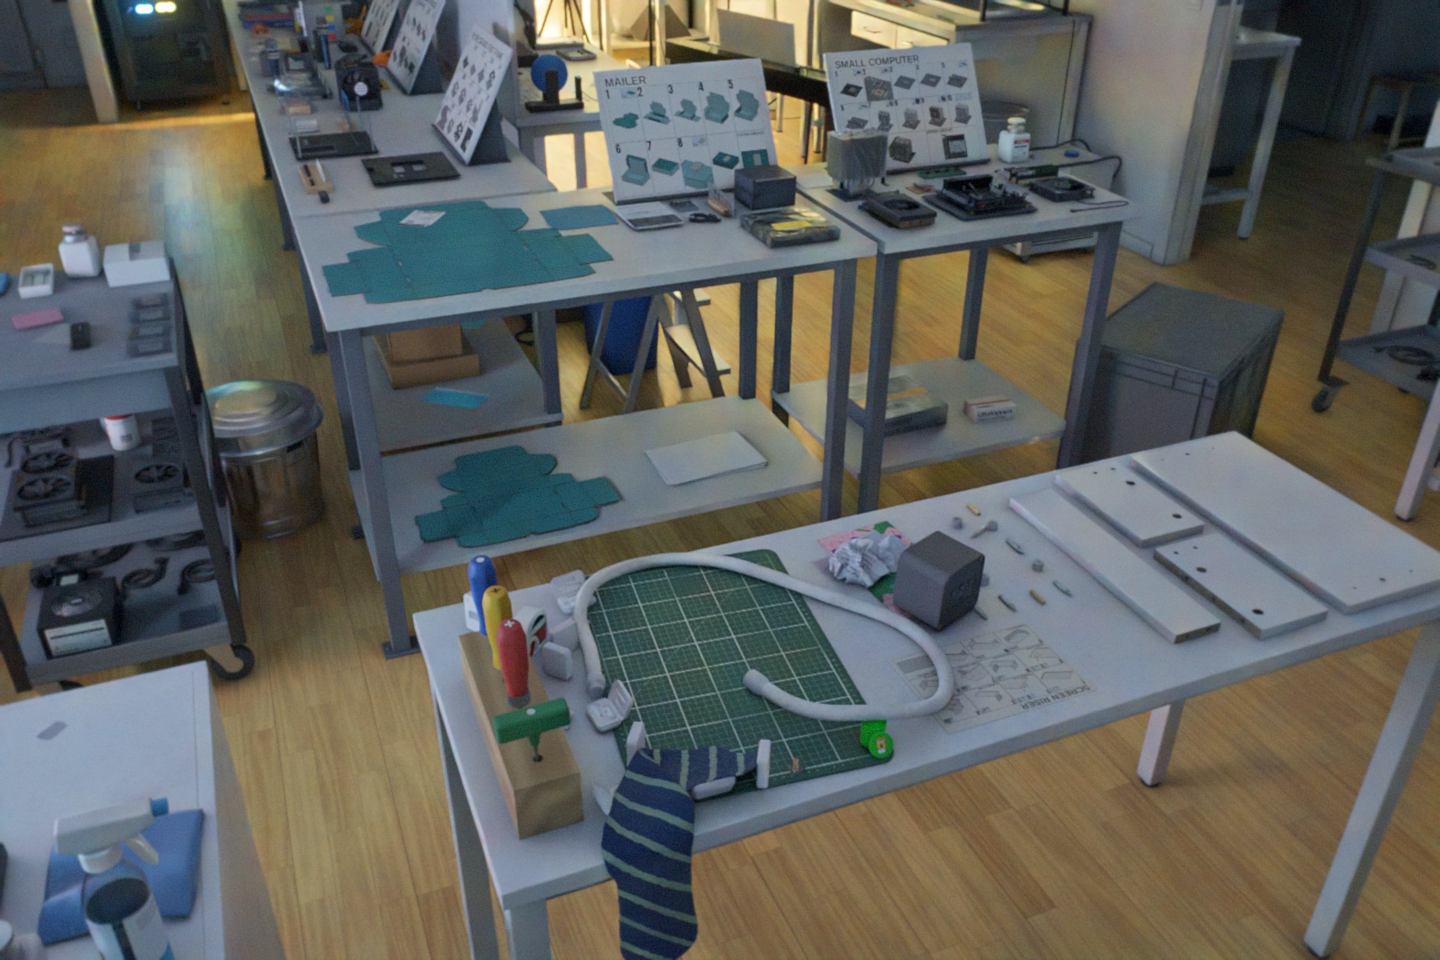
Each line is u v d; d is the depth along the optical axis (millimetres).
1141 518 1753
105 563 2765
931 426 3289
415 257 2548
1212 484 1841
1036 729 1379
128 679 1512
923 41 5159
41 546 2295
